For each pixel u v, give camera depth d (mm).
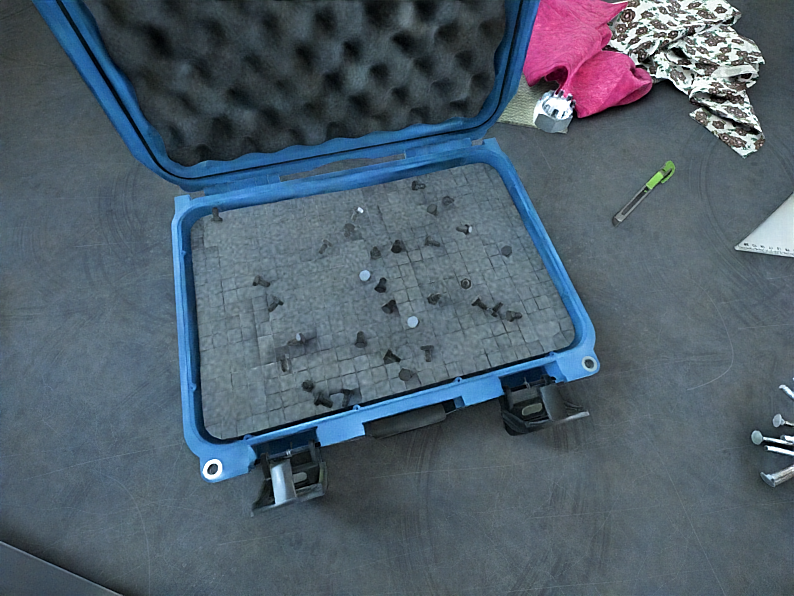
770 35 658
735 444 390
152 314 423
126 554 336
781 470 369
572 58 531
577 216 495
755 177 531
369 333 348
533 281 375
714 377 416
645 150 544
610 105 551
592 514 360
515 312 353
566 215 495
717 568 347
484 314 359
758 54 590
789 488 375
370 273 374
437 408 373
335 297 362
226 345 340
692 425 396
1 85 551
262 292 362
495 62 382
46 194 481
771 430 396
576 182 517
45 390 388
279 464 278
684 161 538
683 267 470
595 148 542
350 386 328
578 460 379
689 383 413
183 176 380
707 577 344
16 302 424
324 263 377
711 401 406
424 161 420
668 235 488
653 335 433
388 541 346
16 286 431
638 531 356
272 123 370
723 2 642
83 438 371
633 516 361
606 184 517
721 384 414
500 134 546
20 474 358
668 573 344
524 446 382
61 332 412
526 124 551
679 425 395
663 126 563
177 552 338
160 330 416
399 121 396
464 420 390
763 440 384
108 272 441
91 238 458
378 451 376
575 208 499
